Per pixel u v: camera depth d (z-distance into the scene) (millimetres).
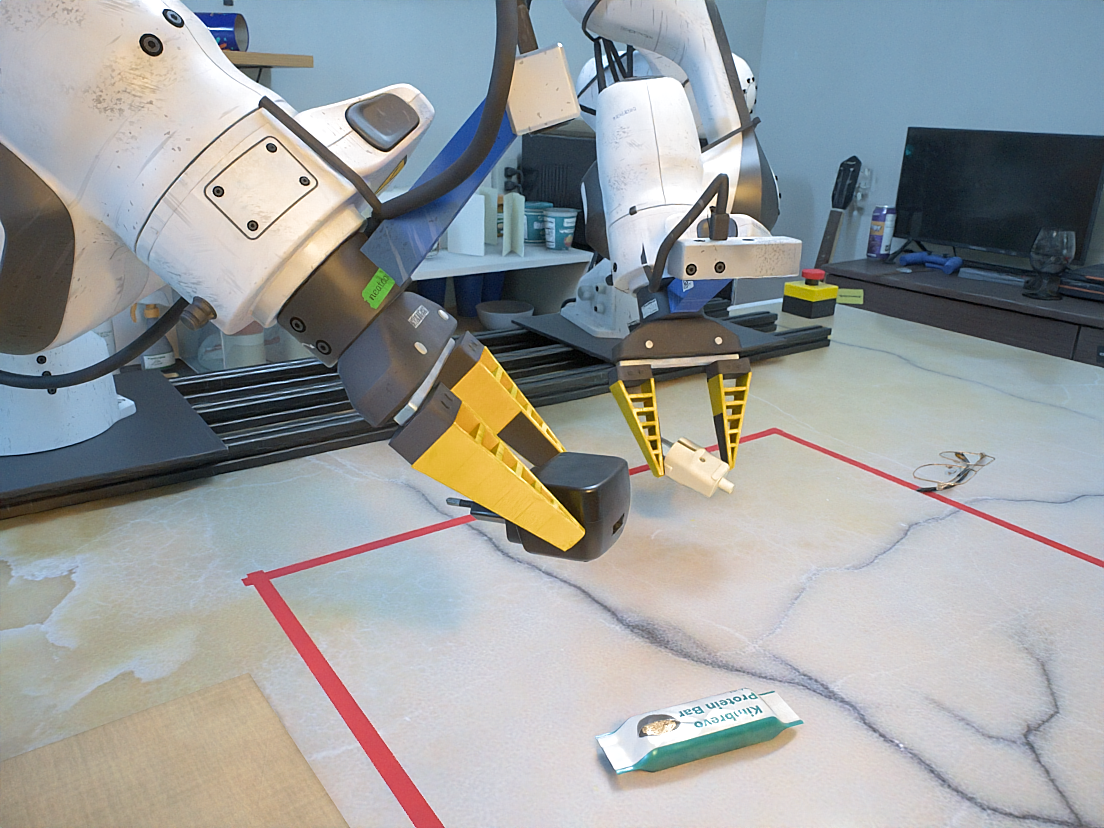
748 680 568
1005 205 2315
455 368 405
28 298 344
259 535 733
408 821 450
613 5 783
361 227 360
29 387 461
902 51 2653
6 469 758
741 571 701
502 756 496
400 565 694
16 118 310
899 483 874
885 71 2709
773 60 3029
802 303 1543
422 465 328
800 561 719
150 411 903
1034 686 571
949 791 481
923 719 537
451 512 784
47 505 761
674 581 683
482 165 334
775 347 1294
